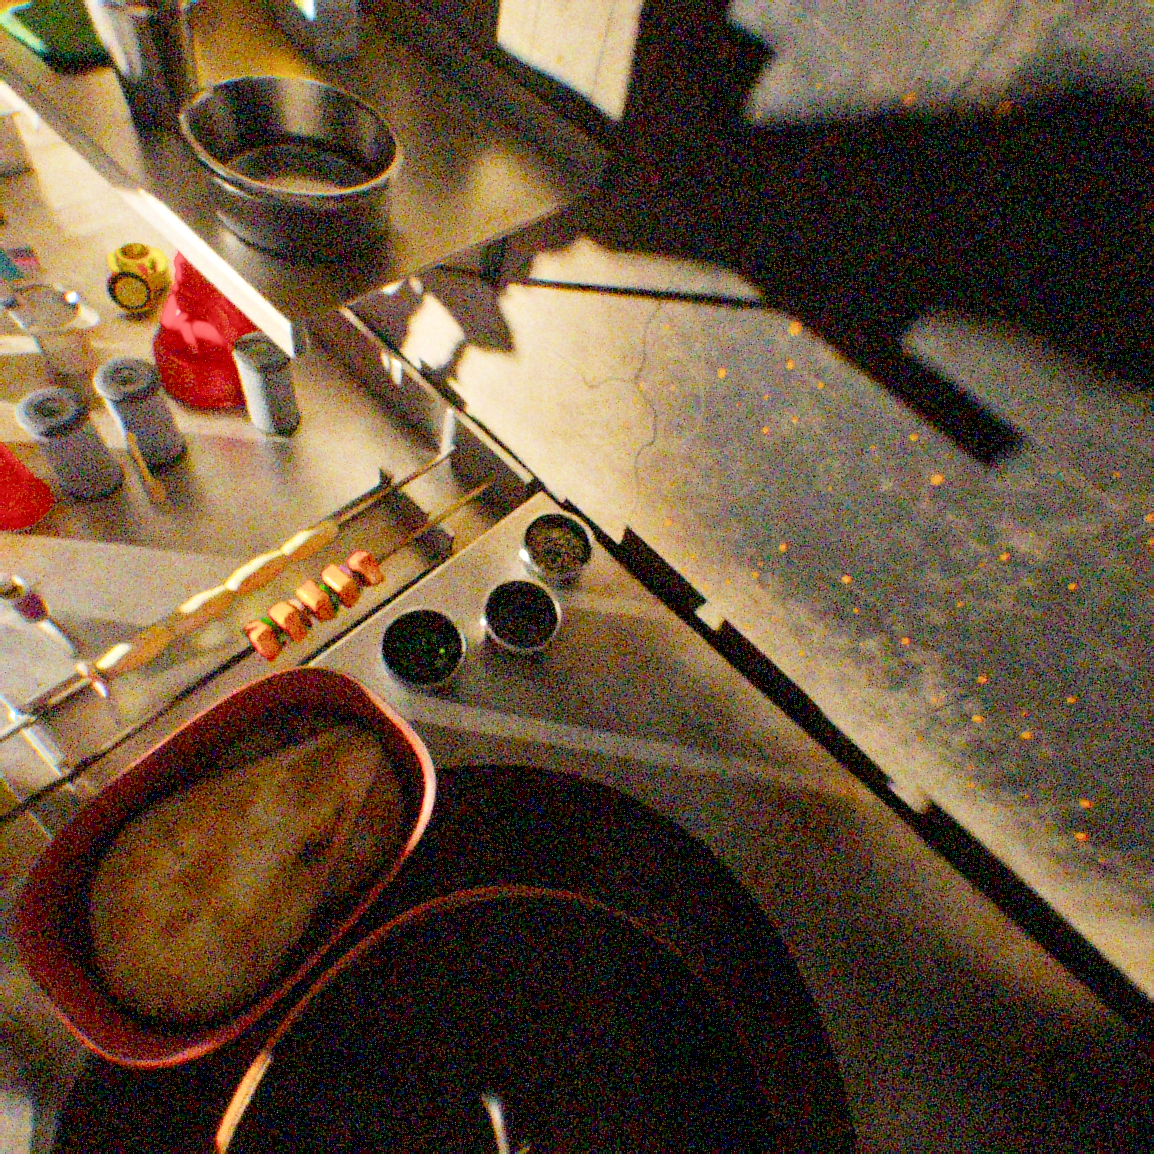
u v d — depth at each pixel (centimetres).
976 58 35.9
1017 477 47.0
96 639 71.8
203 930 51.6
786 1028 60.8
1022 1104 62.7
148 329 92.7
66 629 67.3
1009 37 34.6
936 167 39.8
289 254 42.6
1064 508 46.1
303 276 42.6
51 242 95.8
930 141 39.3
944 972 66.8
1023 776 62.1
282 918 53.1
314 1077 43.1
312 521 84.7
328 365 97.4
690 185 50.3
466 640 67.0
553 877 62.1
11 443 80.0
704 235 51.9
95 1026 45.4
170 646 72.9
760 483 62.4
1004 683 57.5
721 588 74.8
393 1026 45.1
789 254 48.4
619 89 49.6
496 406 82.8
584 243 59.8
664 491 71.7
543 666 72.0
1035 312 40.7
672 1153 45.3
